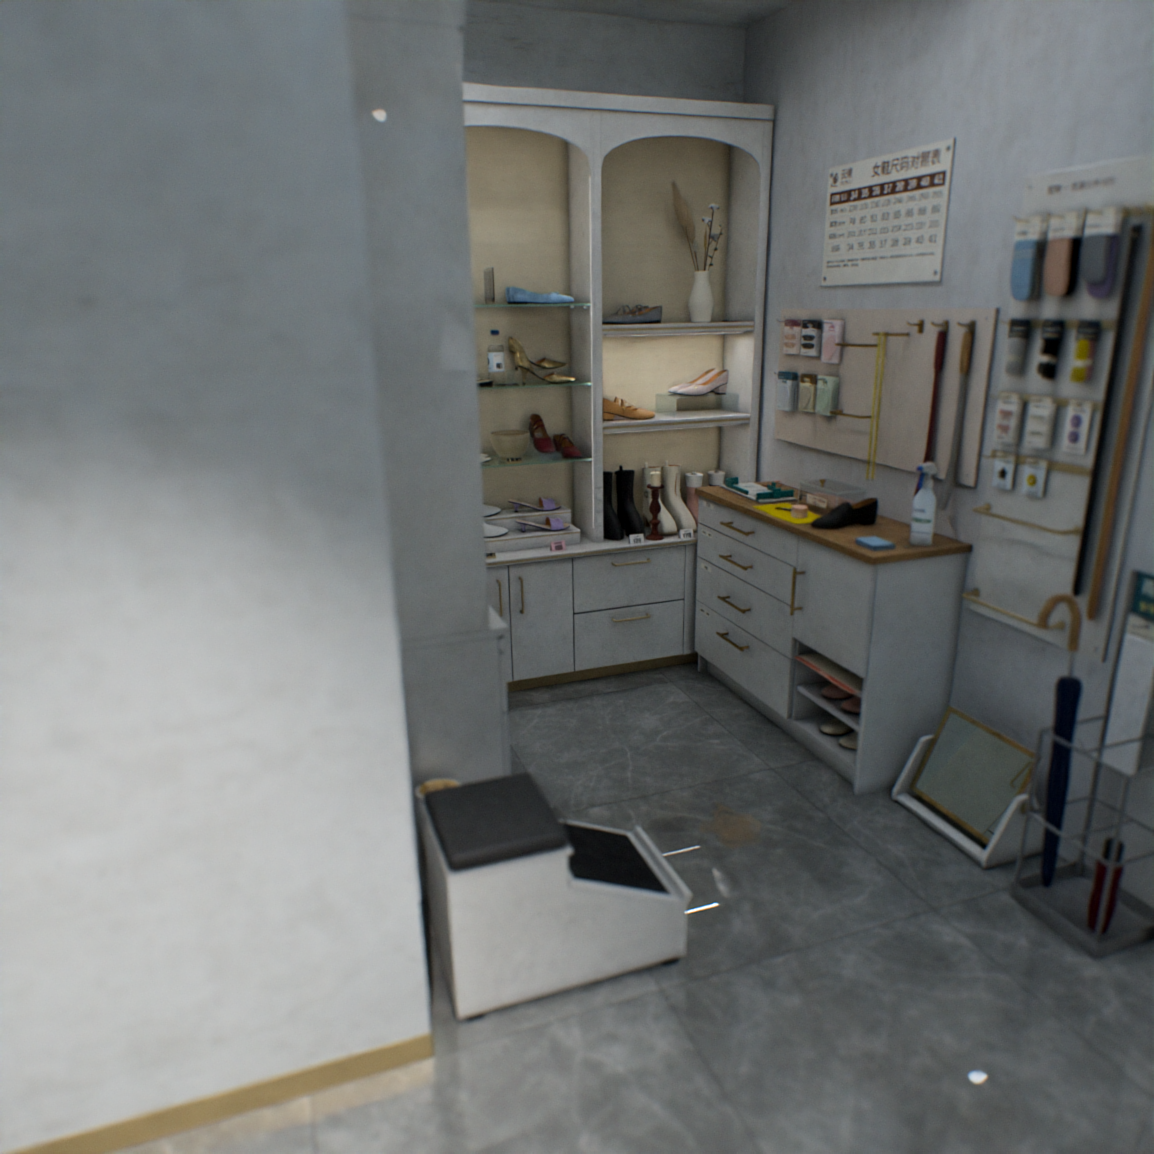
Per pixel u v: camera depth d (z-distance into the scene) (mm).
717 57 3536
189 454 1392
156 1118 1704
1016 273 2375
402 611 2142
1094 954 2141
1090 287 2200
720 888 2428
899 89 2788
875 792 2891
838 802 2837
